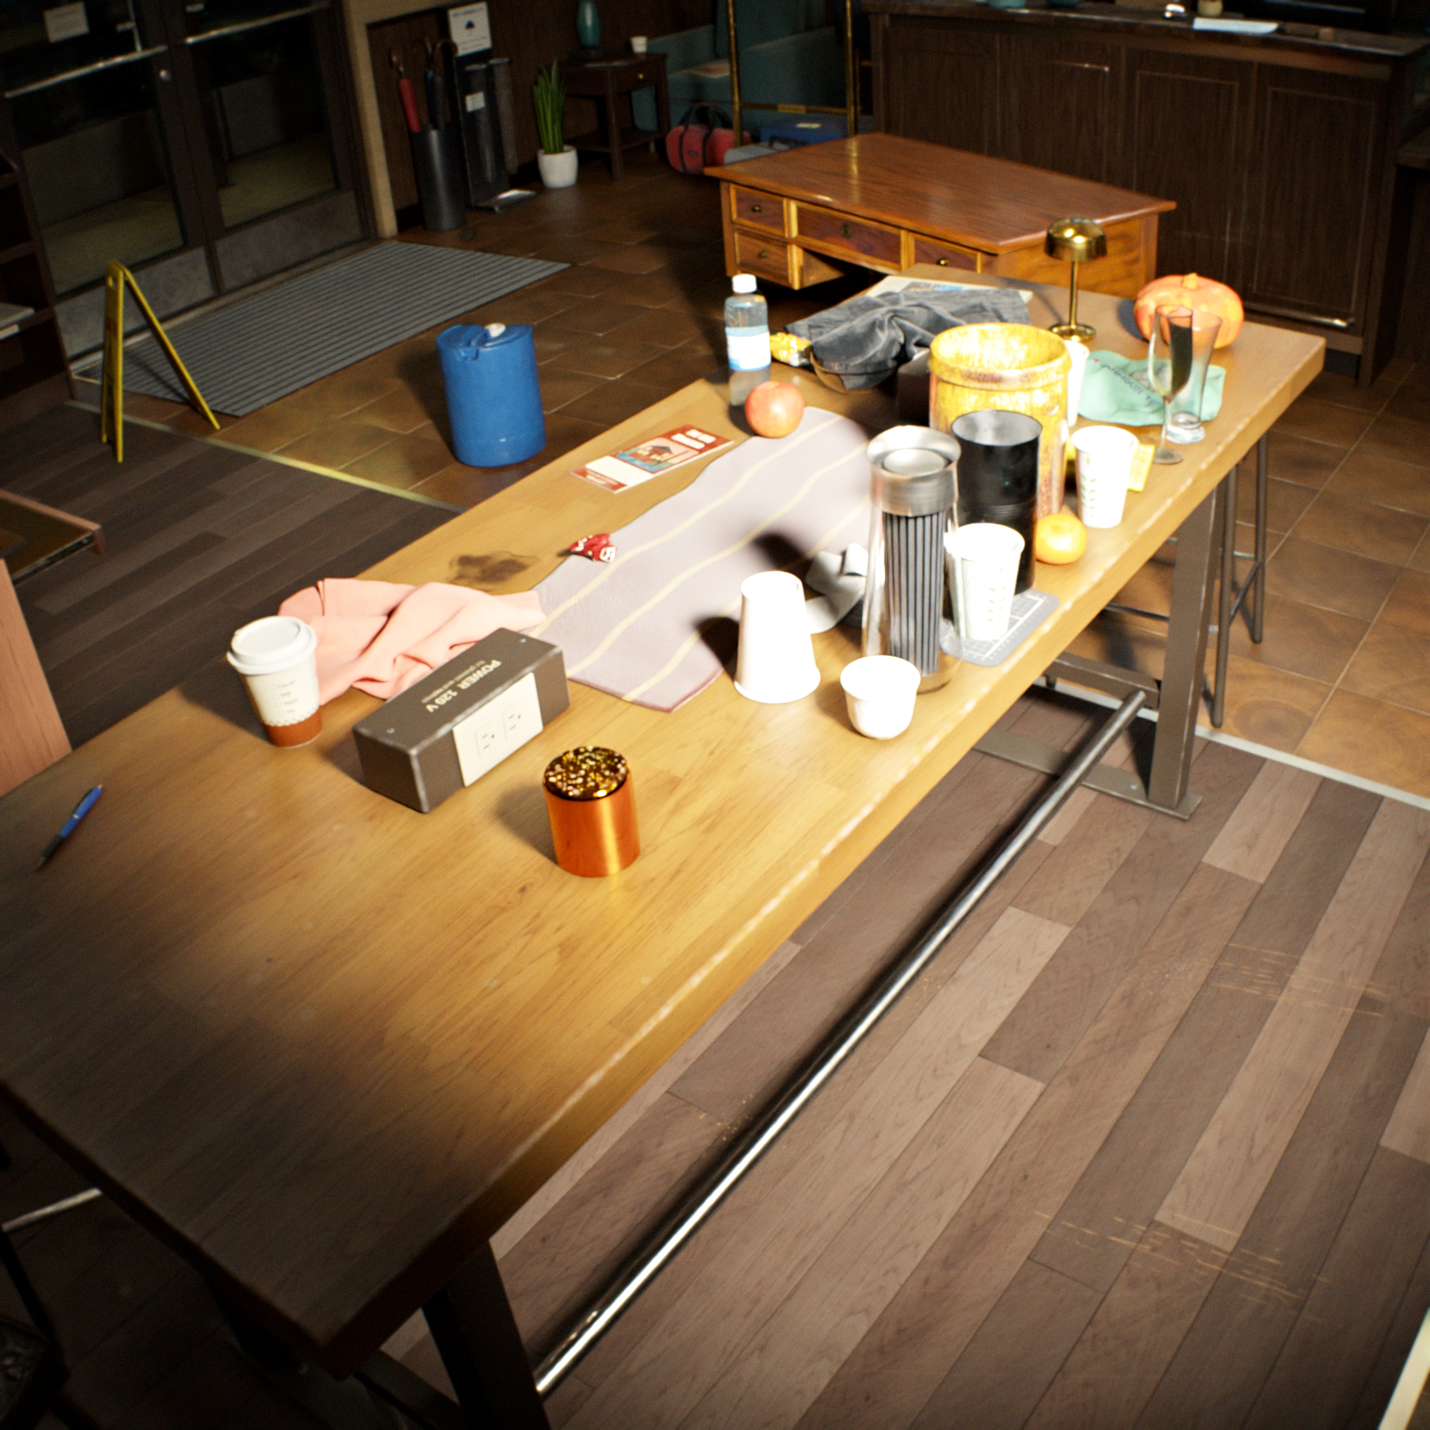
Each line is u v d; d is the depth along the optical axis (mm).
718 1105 2285
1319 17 4198
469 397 4144
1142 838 2745
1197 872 2655
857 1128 2230
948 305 2497
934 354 1722
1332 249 4321
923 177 3857
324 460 4433
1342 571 3520
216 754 1534
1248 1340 1863
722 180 4075
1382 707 3040
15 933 1311
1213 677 3170
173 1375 1905
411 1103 1125
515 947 1266
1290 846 2694
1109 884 2646
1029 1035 2362
